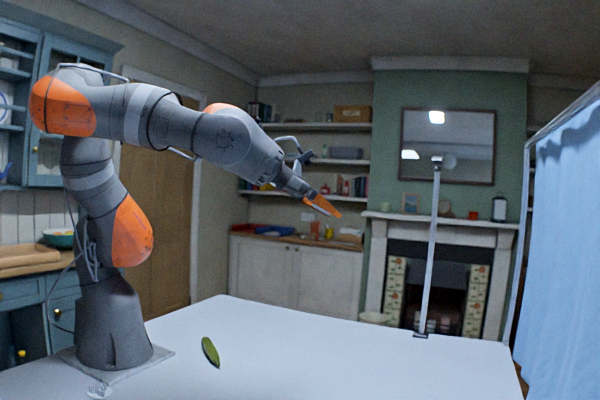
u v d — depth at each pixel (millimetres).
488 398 873
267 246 3545
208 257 3390
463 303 2910
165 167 2785
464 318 2847
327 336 1324
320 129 3644
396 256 3058
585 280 604
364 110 3282
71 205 1962
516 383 942
